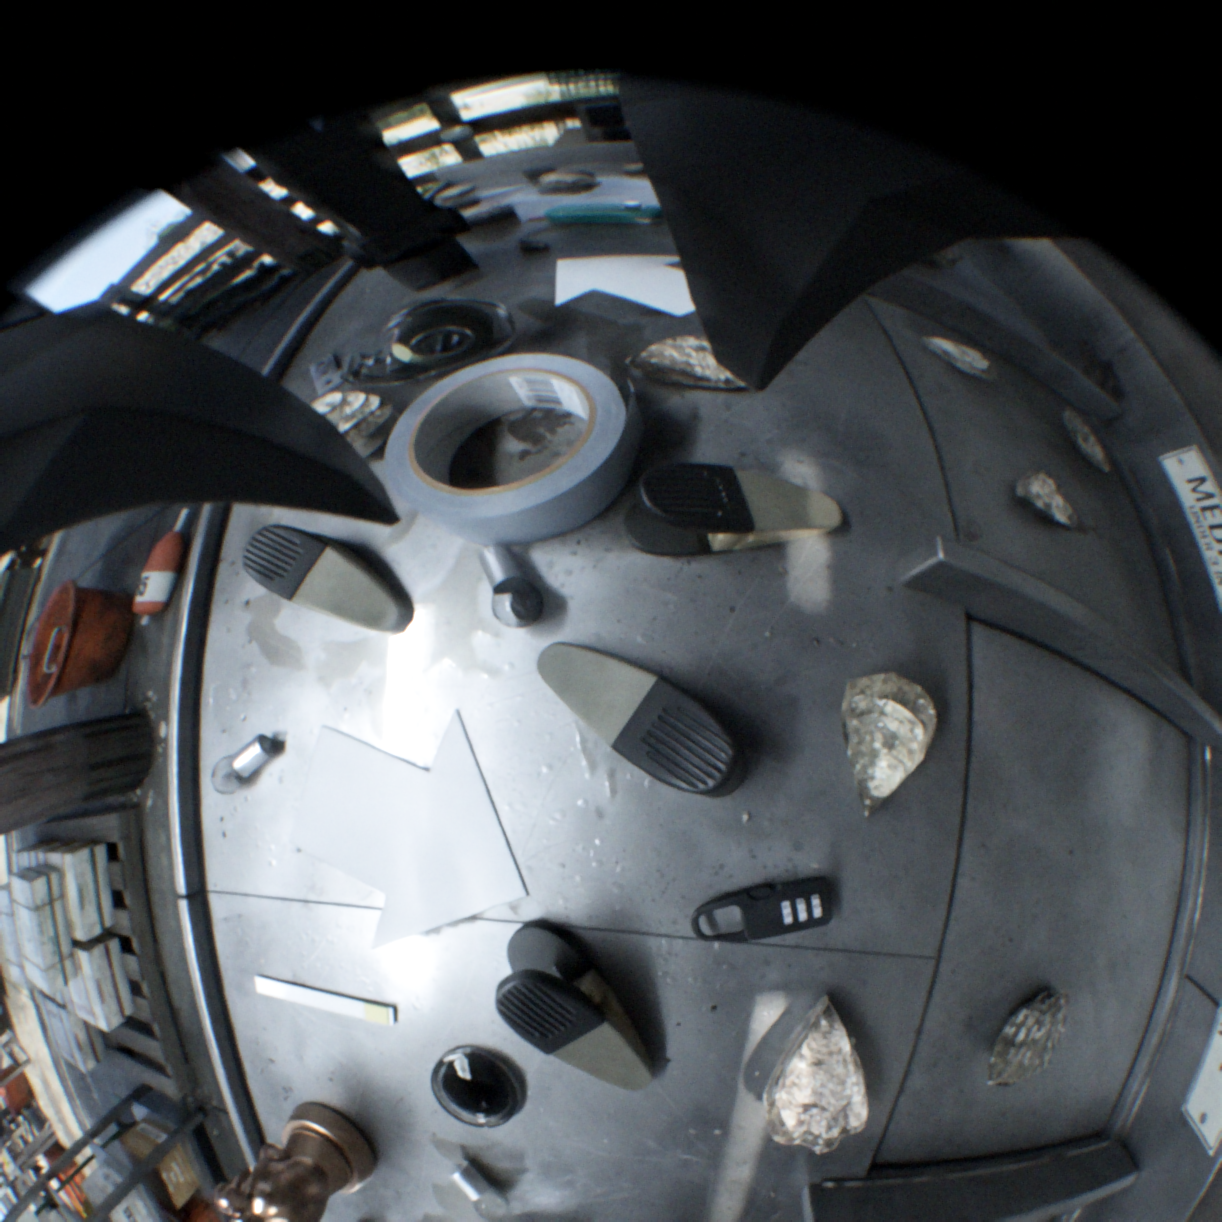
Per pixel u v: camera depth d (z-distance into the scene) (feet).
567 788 0.869
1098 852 0.771
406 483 0.612
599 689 0.740
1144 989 0.811
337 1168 1.078
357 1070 1.101
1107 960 0.823
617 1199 1.095
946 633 0.691
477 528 0.669
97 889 4.155
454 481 0.733
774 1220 1.061
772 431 0.626
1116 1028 0.855
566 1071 1.015
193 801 0.977
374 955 1.009
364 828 0.932
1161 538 0.343
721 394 0.611
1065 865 0.798
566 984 0.814
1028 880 0.825
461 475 0.728
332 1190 1.060
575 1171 1.087
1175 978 0.731
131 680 4.094
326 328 0.556
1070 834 0.779
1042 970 0.864
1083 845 0.777
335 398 0.570
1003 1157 0.981
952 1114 0.984
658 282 0.474
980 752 0.782
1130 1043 0.854
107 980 4.345
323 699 0.882
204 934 1.055
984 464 0.566
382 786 0.905
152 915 4.852
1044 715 0.728
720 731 0.658
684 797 0.846
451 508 0.621
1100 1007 0.853
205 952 1.061
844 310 0.415
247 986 1.094
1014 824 0.803
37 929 3.444
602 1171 1.076
